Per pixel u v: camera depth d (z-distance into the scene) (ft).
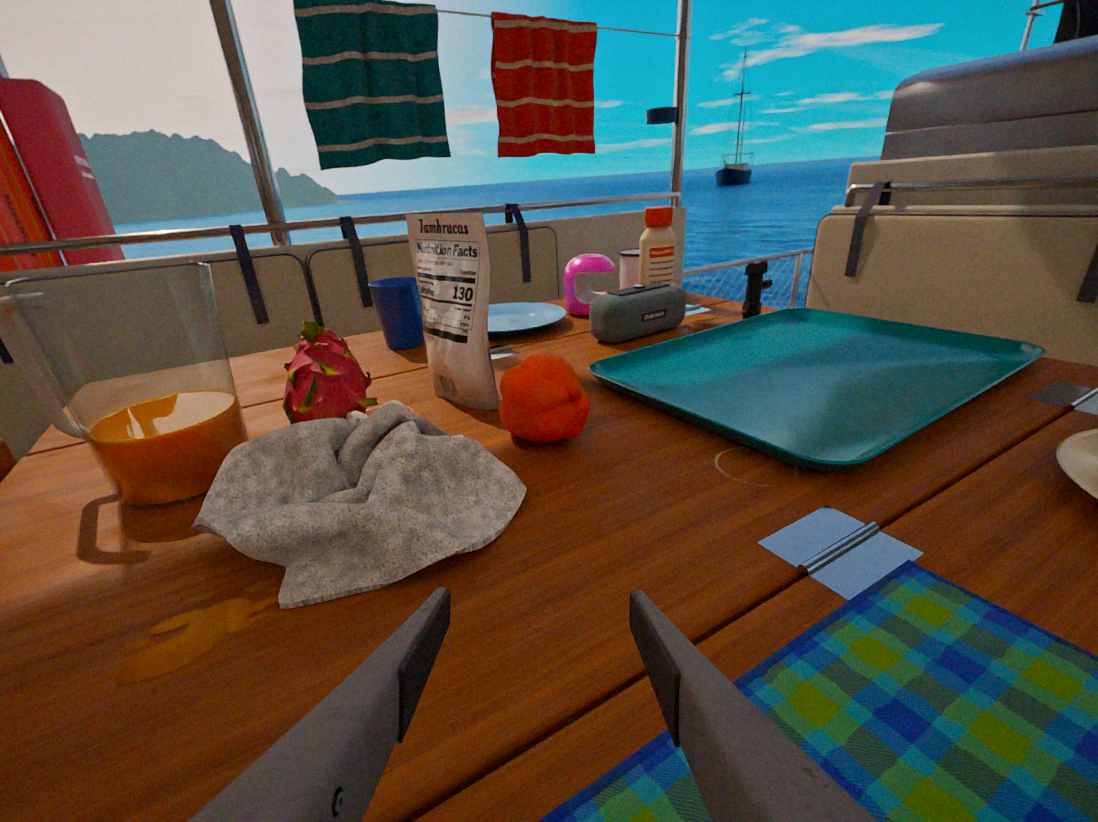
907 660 0.744
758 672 0.741
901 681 0.714
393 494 1.064
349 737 0.275
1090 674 0.706
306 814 0.222
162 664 0.819
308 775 0.241
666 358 2.032
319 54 3.691
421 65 4.053
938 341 2.003
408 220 1.715
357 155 4.030
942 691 0.696
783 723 0.671
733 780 0.256
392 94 4.002
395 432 1.124
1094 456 1.147
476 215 1.435
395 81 4.008
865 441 1.327
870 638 0.784
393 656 0.370
